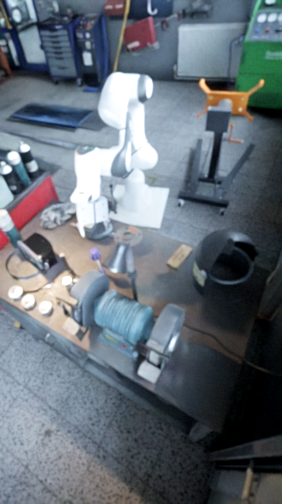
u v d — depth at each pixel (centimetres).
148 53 446.3
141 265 125.3
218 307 106.7
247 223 238.6
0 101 526.2
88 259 132.5
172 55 429.5
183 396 89.2
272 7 294.8
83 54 454.7
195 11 355.7
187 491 135.7
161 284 117.3
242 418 151.0
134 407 162.6
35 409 170.3
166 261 124.5
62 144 380.7
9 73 607.4
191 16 377.8
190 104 396.3
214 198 244.3
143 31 410.7
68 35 441.7
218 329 101.3
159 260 125.5
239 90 331.5
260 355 169.9
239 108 216.8
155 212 157.1
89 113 423.8
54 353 191.3
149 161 132.1
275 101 320.0
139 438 152.6
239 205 253.8
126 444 151.7
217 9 361.0
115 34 452.4
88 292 94.6
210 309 106.7
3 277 133.6
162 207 158.8
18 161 146.6
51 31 449.0
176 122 369.6
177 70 441.4
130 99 113.8
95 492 140.9
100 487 141.9
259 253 98.8
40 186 161.2
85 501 139.3
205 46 386.3
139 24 407.0
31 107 475.8
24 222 159.7
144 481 140.6
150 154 131.2
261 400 128.7
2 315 217.8
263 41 287.5
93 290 97.6
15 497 144.7
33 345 197.5
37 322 128.3
